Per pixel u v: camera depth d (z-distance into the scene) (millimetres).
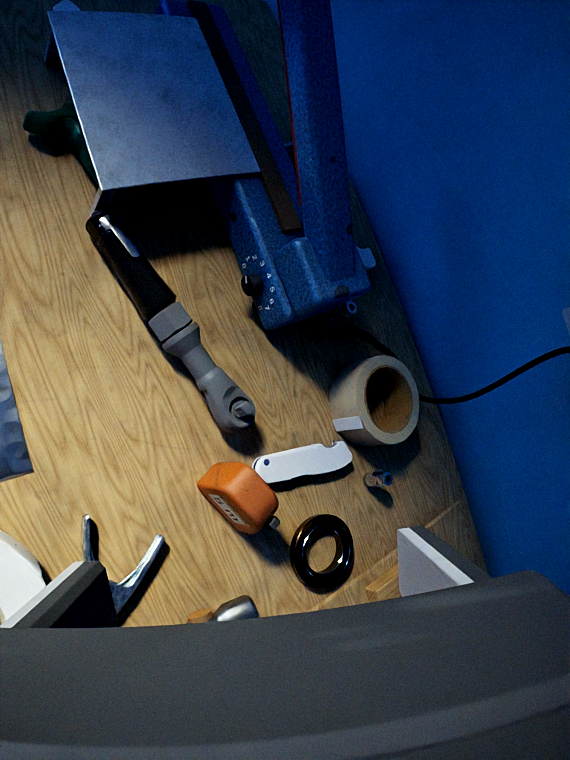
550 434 544
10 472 349
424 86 510
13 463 352
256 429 485
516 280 517
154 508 414
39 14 410
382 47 529
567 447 530
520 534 625
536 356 529
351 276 449
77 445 385
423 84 510
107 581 116
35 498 358
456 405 651
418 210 590
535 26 382
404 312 670
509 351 556
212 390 429
